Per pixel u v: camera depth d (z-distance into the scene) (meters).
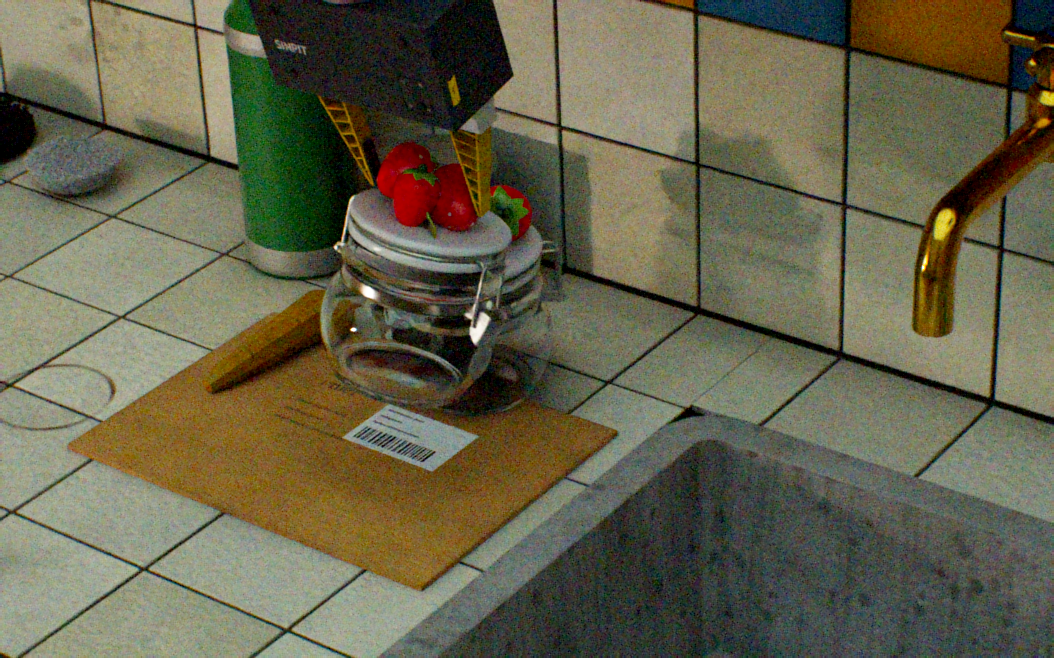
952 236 1.482
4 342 1.899
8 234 2.044
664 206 1.873
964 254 1.735
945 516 1.661
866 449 1.734
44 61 2.211
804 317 1.840
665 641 1.771
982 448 1.729
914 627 1.709
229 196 2.085
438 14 1.468
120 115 2.182
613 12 1.824
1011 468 1.707
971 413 1.767
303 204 1.928
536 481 1.709
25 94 2.245
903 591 1.704
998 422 1.755
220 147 2.126
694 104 1.817
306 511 1.689
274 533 1.677
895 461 1.720
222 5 2.053
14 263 2.003
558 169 1.918
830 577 1.736
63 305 1.943
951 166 1.712
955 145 1.703
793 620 1.769
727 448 1.747
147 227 2.047
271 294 1.945
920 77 1.696
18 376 1.857
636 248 1.906
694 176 1.845
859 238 1.782
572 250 1.944
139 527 1.688
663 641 1.769
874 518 1.695
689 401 1.794
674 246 1.884
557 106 1.894
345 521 1.677
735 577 1.785
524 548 1.648
